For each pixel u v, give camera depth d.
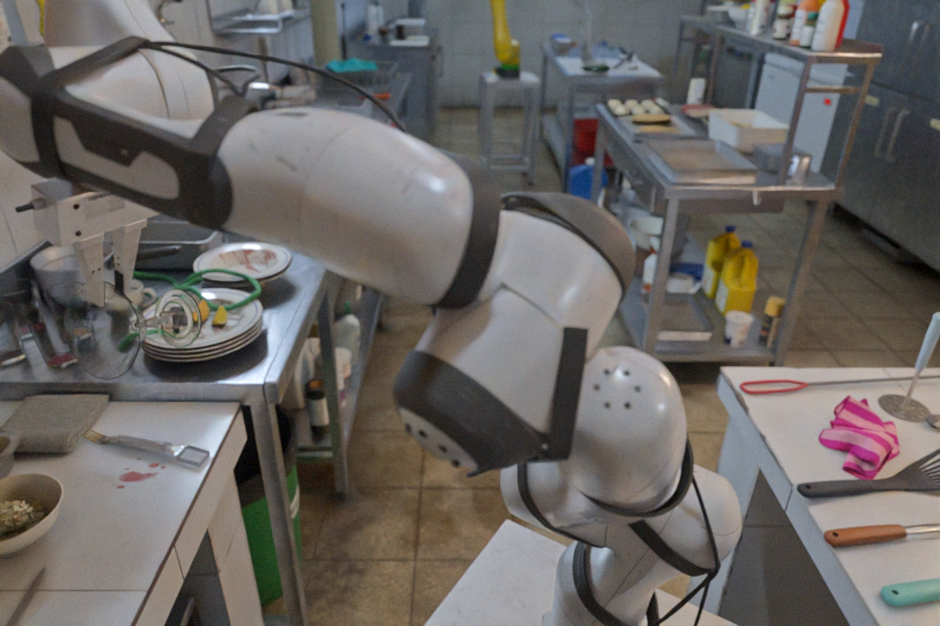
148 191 0.470
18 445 1.059
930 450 1.152
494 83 4.761
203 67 0.508
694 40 3.340
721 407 2.650
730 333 2.650
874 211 3.907
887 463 1.121
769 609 1.415
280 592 1.838
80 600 0.866
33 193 0.661
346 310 2.592
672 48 7.432
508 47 4.606
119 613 0.849
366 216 0.414
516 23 7.296
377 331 3.143
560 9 7.233
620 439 0.464
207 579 1.261
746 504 1.283
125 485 1.052
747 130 2.595
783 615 1.425
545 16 7.264
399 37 5.735
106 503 1.017
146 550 0.939
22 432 1.120
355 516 2.116
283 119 0.459
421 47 5.398
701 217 4.563
